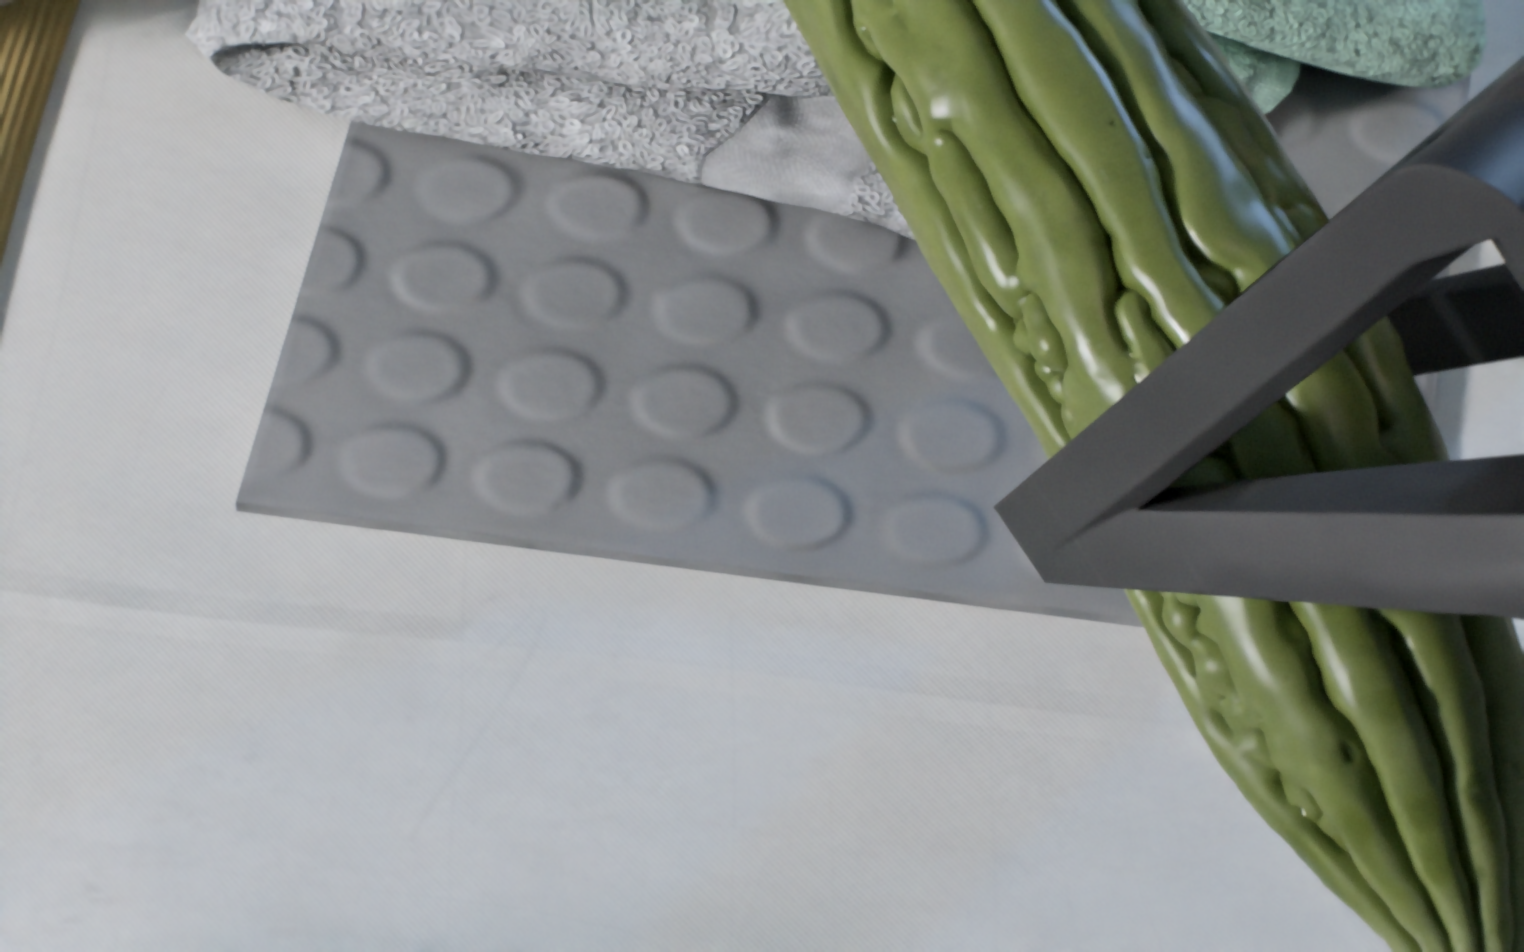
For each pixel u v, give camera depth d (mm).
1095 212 410
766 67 723
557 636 699
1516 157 343
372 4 733
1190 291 403
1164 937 673
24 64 758
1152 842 683
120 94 758
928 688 697
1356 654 393
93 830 675
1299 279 351
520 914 670
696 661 698
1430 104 766
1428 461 403
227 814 678
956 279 418
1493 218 339
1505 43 780
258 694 690
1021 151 412
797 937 670
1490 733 399
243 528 708
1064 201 409
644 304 733
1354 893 399
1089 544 396
